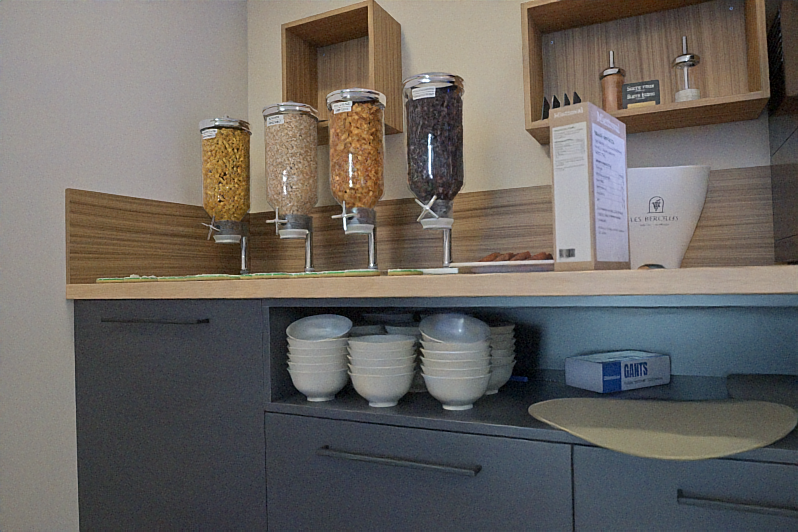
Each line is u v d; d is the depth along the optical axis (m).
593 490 0.895
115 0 1.638
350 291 1.079
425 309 1.693
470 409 1.086
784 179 1.209
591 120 0.907
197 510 1.281
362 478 1.086
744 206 1.410
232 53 2.093
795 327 1.275
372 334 1.304
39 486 1.393
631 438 0.856
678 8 1.486
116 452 1.408
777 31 1.202
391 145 1.886
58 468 1.440
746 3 1.373
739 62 1.422
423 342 1.090
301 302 1.154
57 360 1.451
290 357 1.185
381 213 1.877
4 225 1.340
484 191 1.719
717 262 1.436
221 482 1.248
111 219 1.589
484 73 1.743
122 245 1.620
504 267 1.214
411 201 1.828
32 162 1.407
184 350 1.302
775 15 1.213
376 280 1.054
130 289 1.359
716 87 1.445
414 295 1.018
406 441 1.045
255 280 1.184
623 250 1.008
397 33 1.847
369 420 1.080
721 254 1.432
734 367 1.330
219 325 1.254
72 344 1.490
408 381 1.123
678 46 1.486
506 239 1.687
